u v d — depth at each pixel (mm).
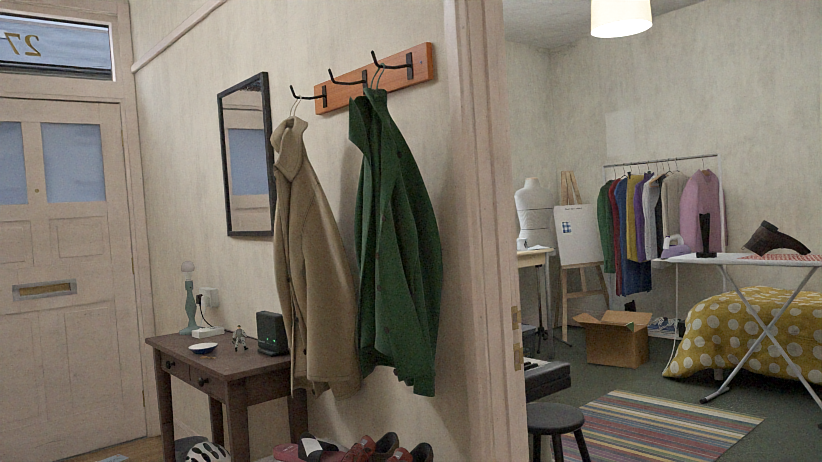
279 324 2144
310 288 1818
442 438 1648
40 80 3365
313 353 1813
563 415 2378
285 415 2397
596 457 3008
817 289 4437
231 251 2702
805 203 4458
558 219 5555
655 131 5323
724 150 4878
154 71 3371
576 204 6024
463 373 1563
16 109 3319
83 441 3503
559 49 6045
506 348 1504
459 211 1505
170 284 3428
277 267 1848
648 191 4835
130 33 3657
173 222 3306
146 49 3455
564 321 5429
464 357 1556
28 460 3335
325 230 1838
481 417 1502
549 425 2278
